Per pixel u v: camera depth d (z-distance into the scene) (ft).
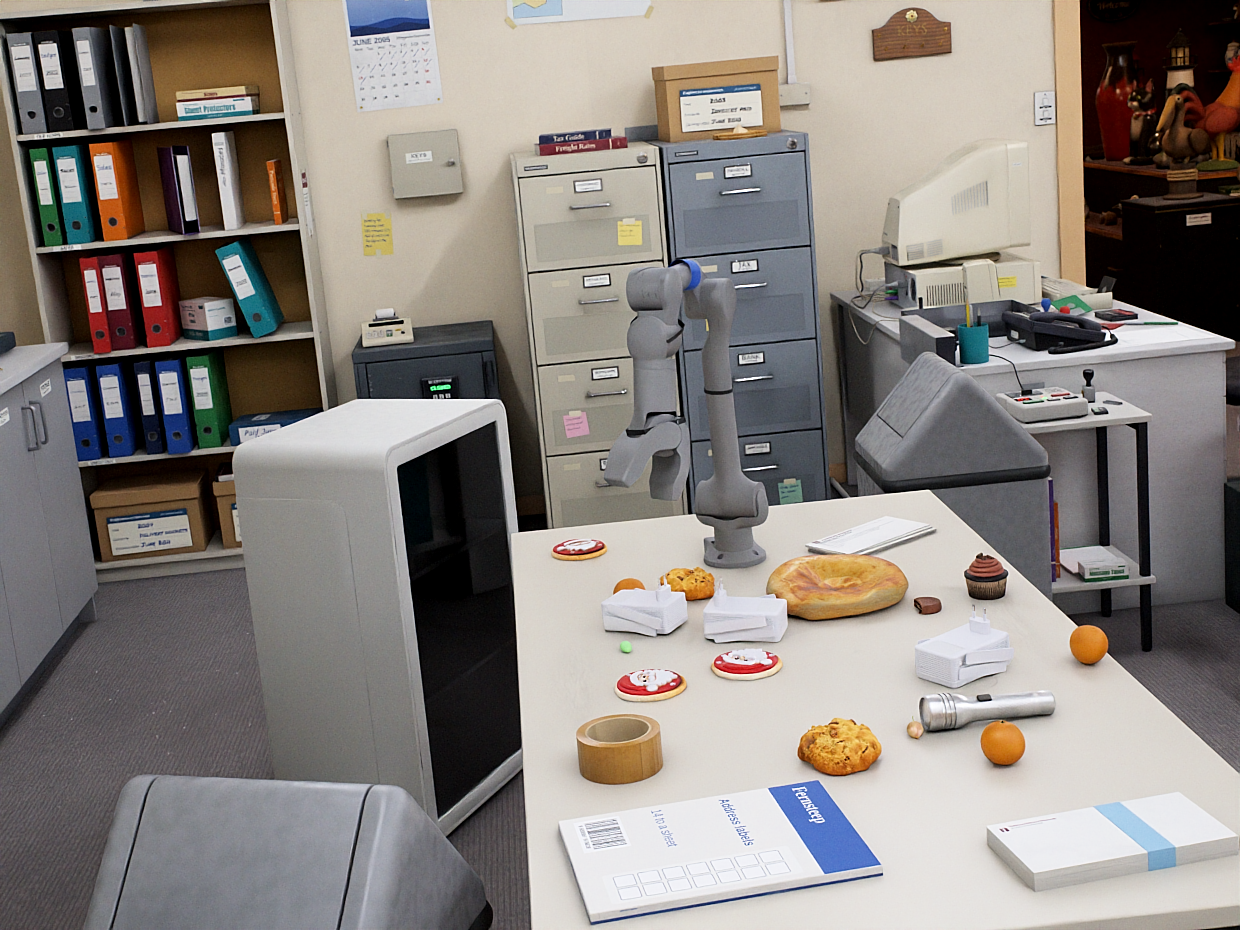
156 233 18.705
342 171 19.230
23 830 12.540
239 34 18.748
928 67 19.439
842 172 19.627
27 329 19.365
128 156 18.620
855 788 6.290
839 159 19.592
